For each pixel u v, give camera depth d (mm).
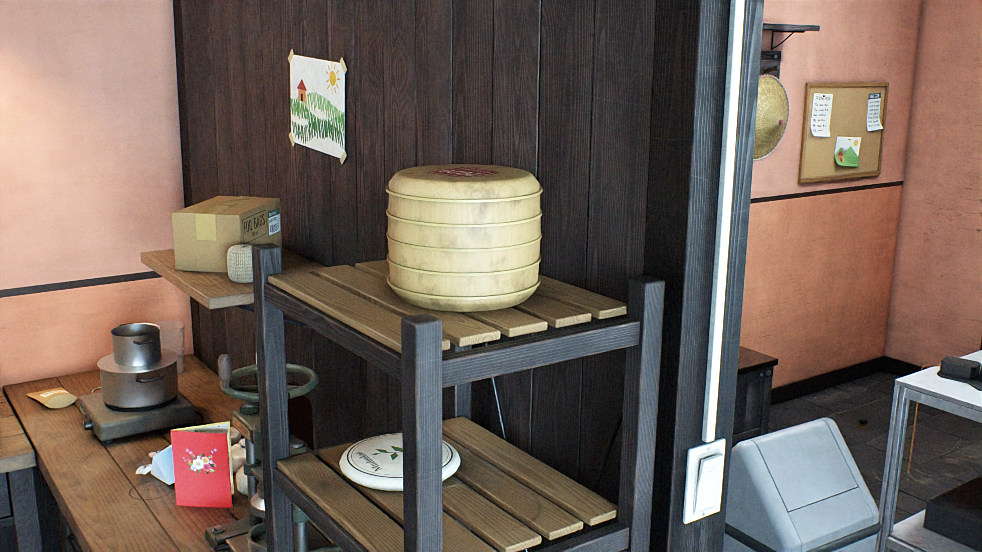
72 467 2309
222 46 2595
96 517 2071
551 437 1574
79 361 2959
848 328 5230
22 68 2702
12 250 2785
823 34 4624
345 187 2080
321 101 2117
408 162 1844
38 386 2839
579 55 1399
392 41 1837
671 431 1336
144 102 2914
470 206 1225
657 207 1304
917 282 5256
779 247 4754
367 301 1313
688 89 1230
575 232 1458
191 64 2825
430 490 1131
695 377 1330
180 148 3004
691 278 1285
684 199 1261
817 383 5149
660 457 1361
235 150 2607
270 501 1542
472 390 1758
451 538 1293
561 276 1499
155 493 2187
